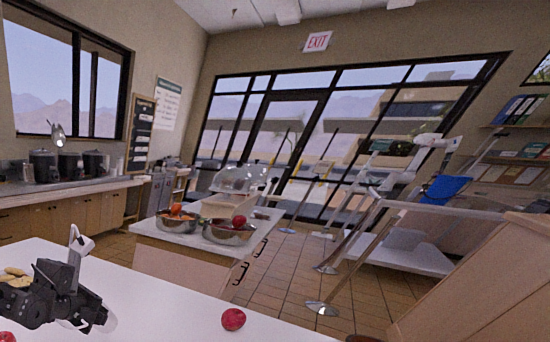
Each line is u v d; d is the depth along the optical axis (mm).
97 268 1200
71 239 449
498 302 1439
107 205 3743
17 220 2649
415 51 3582
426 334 1834
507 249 1574
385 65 3818
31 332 789
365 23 3717
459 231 3850
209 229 1332
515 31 3121
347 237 3154
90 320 519
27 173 2614
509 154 3391
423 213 3978
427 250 3602
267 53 4429
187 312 920
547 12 2967
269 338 815
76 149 3509
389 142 3948
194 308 945
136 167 4117
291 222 4878
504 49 3211
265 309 2556
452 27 3344
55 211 3003
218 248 1303
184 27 4112
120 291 1027
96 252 3644
